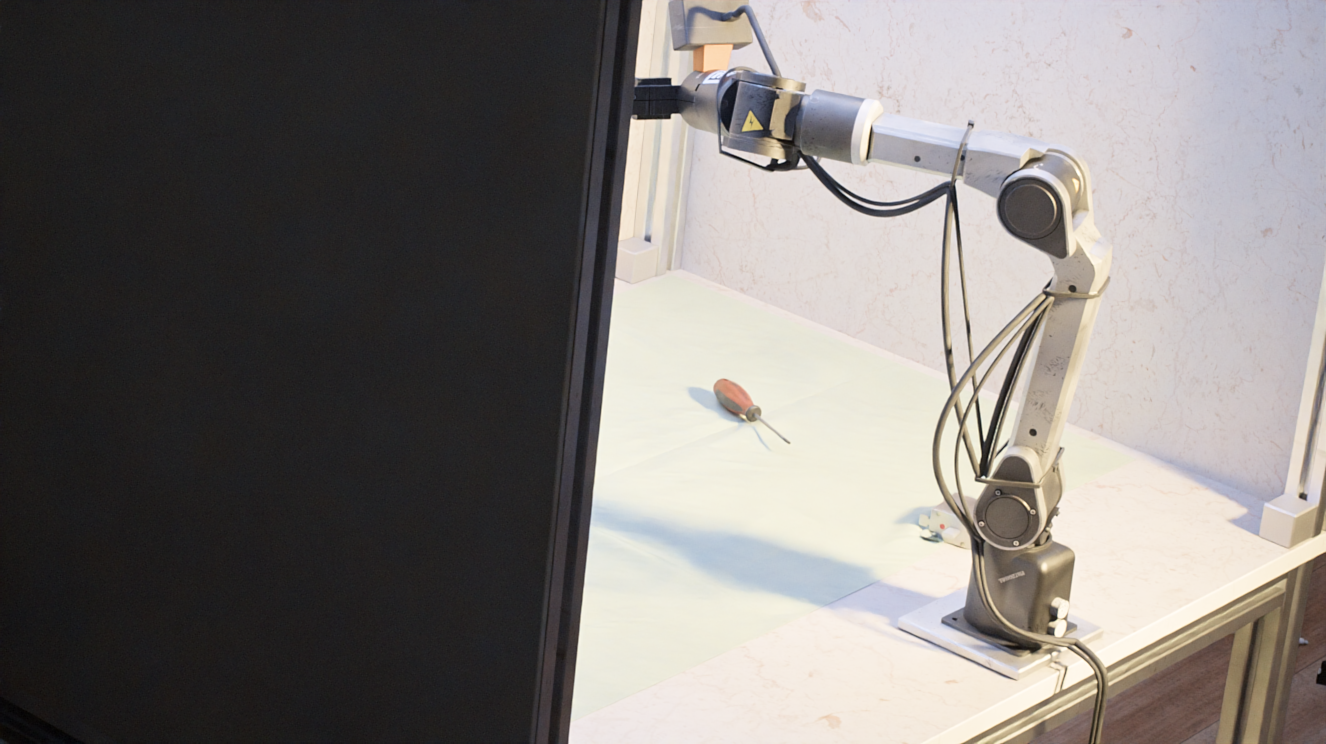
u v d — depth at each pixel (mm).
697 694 3243
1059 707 3401
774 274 4079
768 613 3396
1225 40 3643
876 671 3316
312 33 2728
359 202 2737
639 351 3933
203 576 2949
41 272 2988
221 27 2788
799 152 3333
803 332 4027
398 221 2716
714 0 3397
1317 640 5355
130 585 3009
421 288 2717
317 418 2821
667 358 3923
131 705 3044
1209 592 3531
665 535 3528
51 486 3044
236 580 2924
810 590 3450
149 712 3031
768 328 4027
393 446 2775
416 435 2757
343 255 2761
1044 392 3289
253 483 2885
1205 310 3731
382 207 2723
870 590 3464
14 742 3183
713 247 4126
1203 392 3756
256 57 2771
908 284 3964
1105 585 3523
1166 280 3753
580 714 3187
